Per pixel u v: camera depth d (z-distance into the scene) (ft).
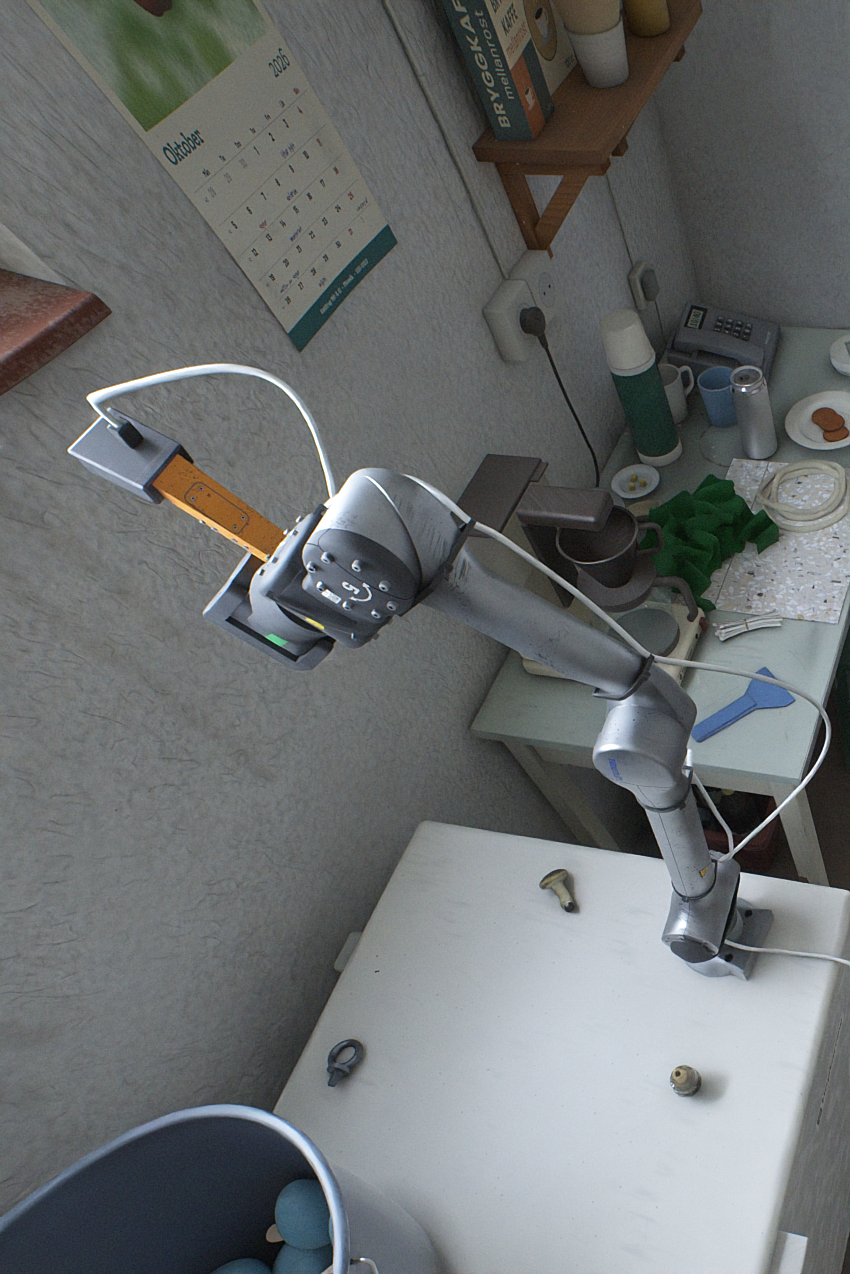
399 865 3.911
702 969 3.497
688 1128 3.235
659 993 3.503
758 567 5.156
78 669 2.795
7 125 2.652
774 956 3.539
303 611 1.905
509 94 3.983
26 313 2.634
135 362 2.854
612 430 5.837
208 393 3.072
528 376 4.858
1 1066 2.809
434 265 4.023
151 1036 3.216
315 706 3.749
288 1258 2.892
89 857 2.909
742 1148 3.184
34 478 2.649
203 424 3.068
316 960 3.967
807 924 3.596
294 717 3.648
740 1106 3.258
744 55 5.409
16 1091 2.858
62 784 2.801
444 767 4.652
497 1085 3.376
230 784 3.390
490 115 4.068
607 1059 3.390
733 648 4.874
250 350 3.200
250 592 2.159
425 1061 3.448
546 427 5.100
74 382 2.719
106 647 2.862
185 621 3.106
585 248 5.197
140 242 2.864
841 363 5.876
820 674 4.731
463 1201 3.174
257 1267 2.824
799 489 5.457
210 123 3.051
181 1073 3.359
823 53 5.310
